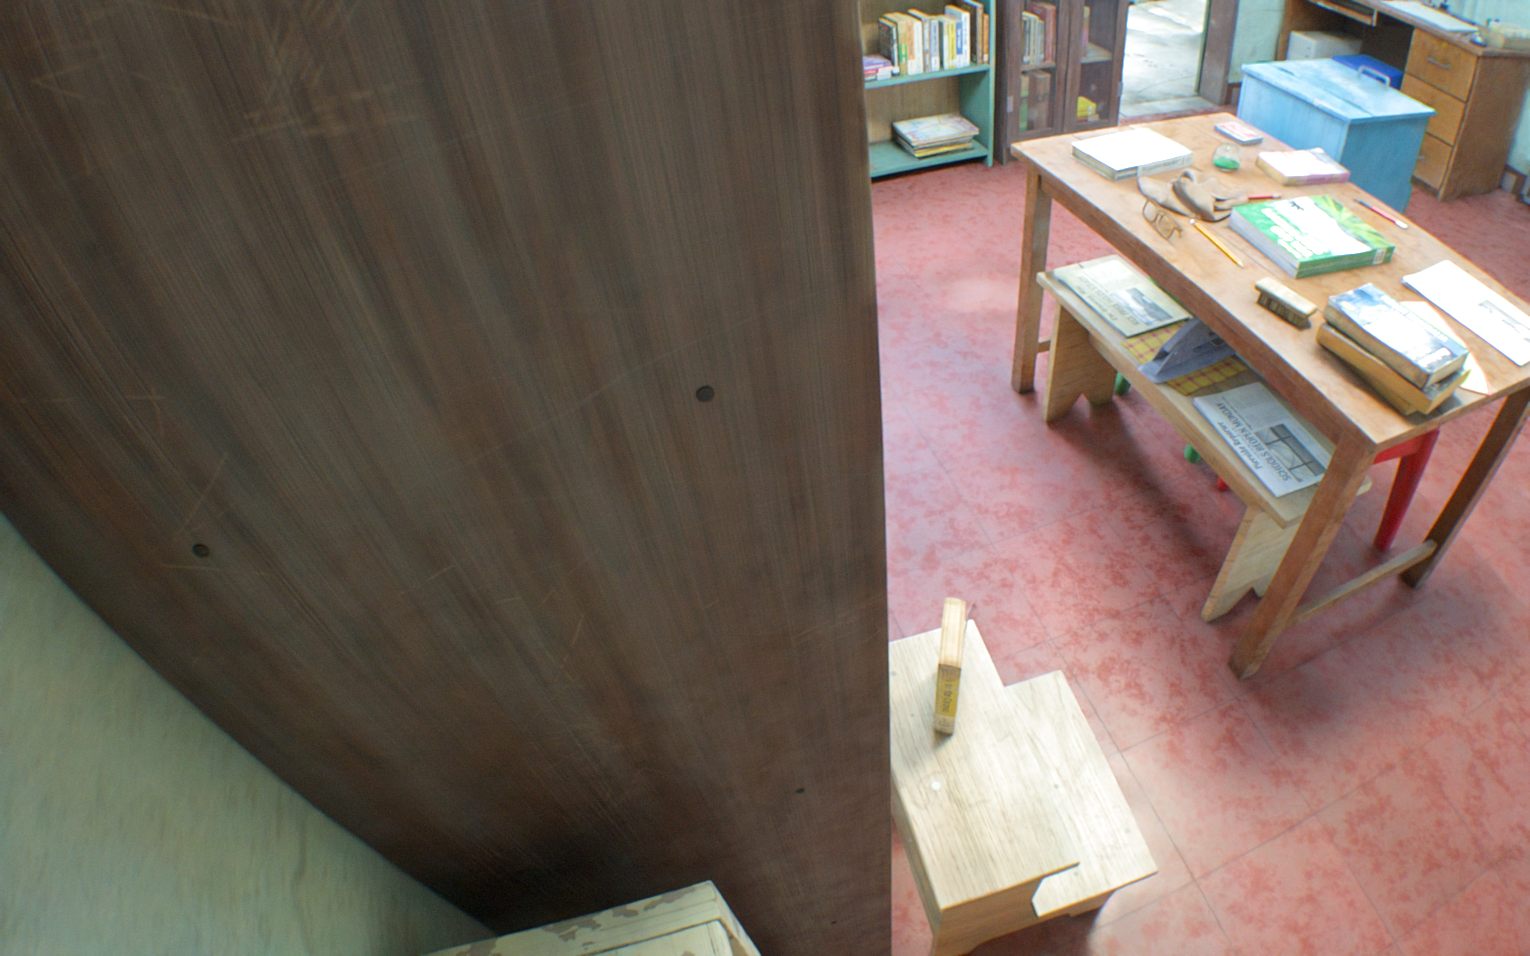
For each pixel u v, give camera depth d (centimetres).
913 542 196.4
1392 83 310.4
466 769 35.0
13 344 16.1
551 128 18.1
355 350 20.2
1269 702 153.9
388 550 25.1
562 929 35.0
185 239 16.5
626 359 23.2
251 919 25.8
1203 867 132.7
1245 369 163.8
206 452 20.5
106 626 23.3
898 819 127.7
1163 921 127.2
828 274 23.4
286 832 30.8
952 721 104.8
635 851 45.9
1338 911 121.2
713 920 35.0
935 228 302.8
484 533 26.0
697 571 30.4
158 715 24.9
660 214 20.5
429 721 31.8
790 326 24.2
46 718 18.9
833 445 28.1
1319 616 166.2
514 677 31.4
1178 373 163.7
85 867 18.3
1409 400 104.4
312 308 19.0
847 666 38.2
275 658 26.7
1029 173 184.8
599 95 17.9
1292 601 139.1
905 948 130.9
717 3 17.2
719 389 25.0
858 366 26.0
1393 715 146.0
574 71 17.3
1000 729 107.1
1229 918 125.1
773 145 20.1
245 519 22.5
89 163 14.4
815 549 31.6
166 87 14.1
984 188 323.9
